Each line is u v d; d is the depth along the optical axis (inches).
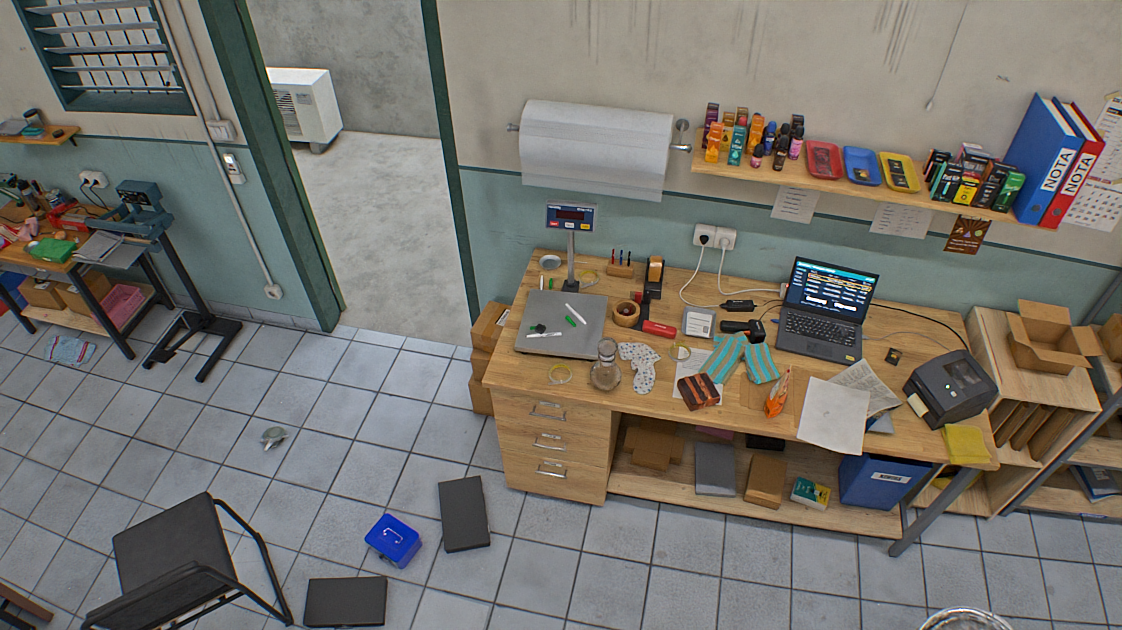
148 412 119.48
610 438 91.90
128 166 110.12
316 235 123.56
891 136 77.16
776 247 94.19
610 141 76.16
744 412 81.80
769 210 89.69
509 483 106.24
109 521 102.32
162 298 136.68
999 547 101.37
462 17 77.76
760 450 108.96
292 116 178.17
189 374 126.65
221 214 114.65
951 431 78.18
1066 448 89.40
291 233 114.47
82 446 112.98
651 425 109.89
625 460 107.54
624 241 99.70
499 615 94.89
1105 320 89.10
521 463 100.14
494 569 100.11
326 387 125.16
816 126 78.70
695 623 94.23
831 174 74.72
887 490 95.38
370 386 125.56
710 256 98.22
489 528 105.10
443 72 84.18
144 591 64.36
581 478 99.64
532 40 78.35
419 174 178.01
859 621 93.72
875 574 99.08
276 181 107.00
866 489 96.34
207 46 87.46
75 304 125.84
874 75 72.01
